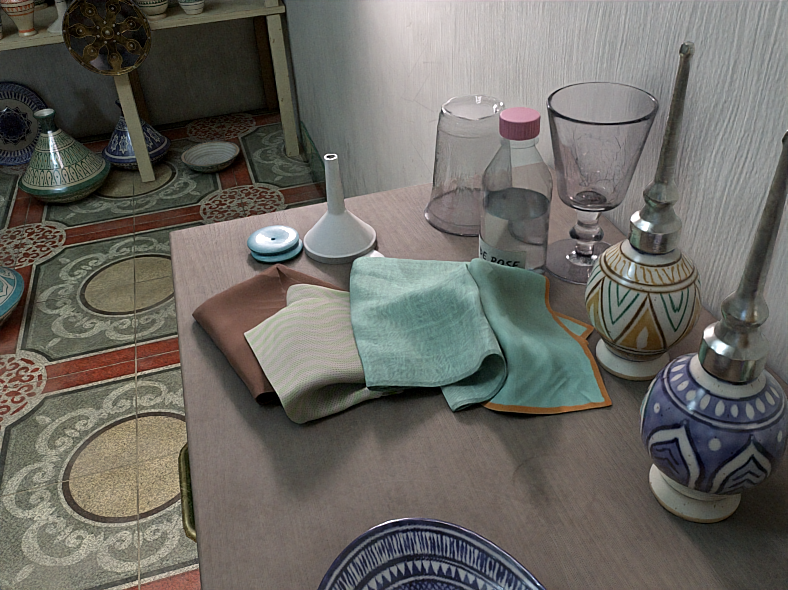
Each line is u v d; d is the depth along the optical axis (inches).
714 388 15.05
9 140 117.66
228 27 121.09
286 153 114.06
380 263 25.41
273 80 126.76
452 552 15.68
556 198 29.70
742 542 16.43
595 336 22.53
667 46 22.80
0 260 92.89
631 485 17.88
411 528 16.01
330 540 17.04
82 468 63.80
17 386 73.04
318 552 16.79
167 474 62.78
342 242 26.51
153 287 86.16
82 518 59.42
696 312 19.31
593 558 16.30
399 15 49.87
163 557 56.06
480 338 20.08
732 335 14.54
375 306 22.40
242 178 108.33
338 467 18.82
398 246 27.33
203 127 124.95
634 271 18.98
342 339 21.76
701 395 15.14
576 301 24.03
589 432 19.35
